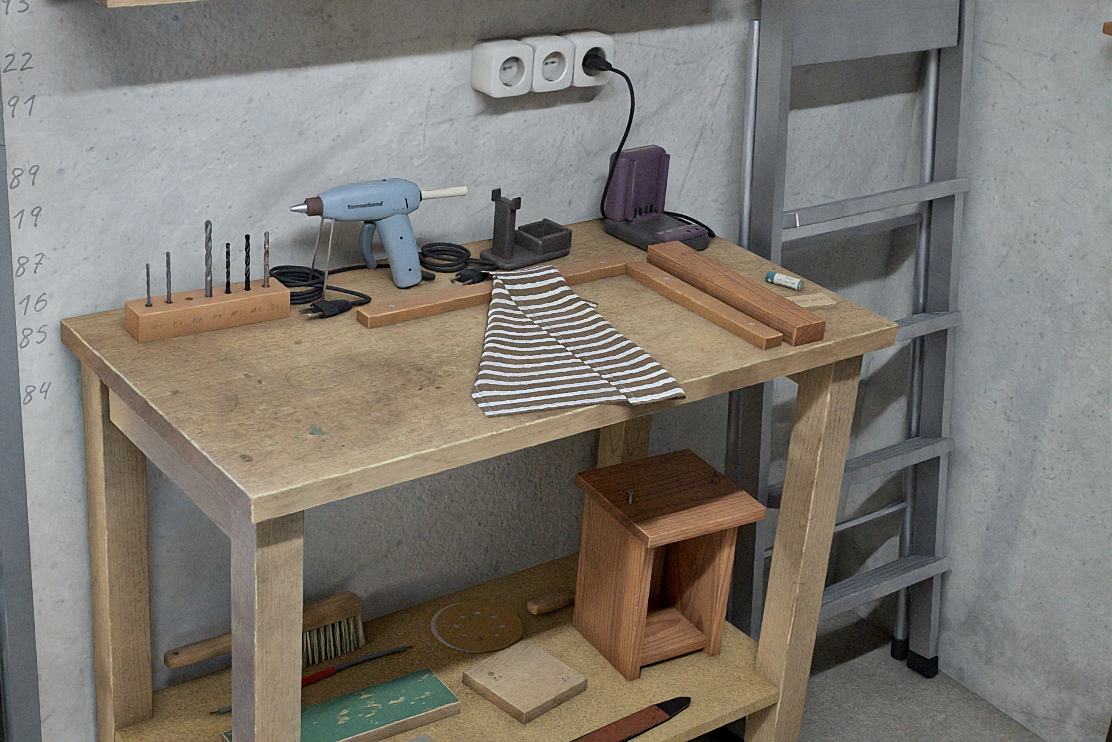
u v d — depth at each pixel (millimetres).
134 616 2064
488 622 2392
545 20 2187
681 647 2338
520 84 2143
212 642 2178
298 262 2097
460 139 2177
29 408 1947
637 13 2277
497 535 2500
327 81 2022
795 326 1992
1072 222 2505
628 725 2196
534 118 2238
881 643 2966
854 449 2965
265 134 1998
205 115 1940
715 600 2326
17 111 1802
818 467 2157
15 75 1786
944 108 2573
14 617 2031
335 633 2285
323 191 2079
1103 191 2450
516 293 2053
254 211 2030
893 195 2465
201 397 1763
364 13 2017
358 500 2307
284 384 1806
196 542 2167
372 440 1705
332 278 2087
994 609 2778
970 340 2707
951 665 2882
